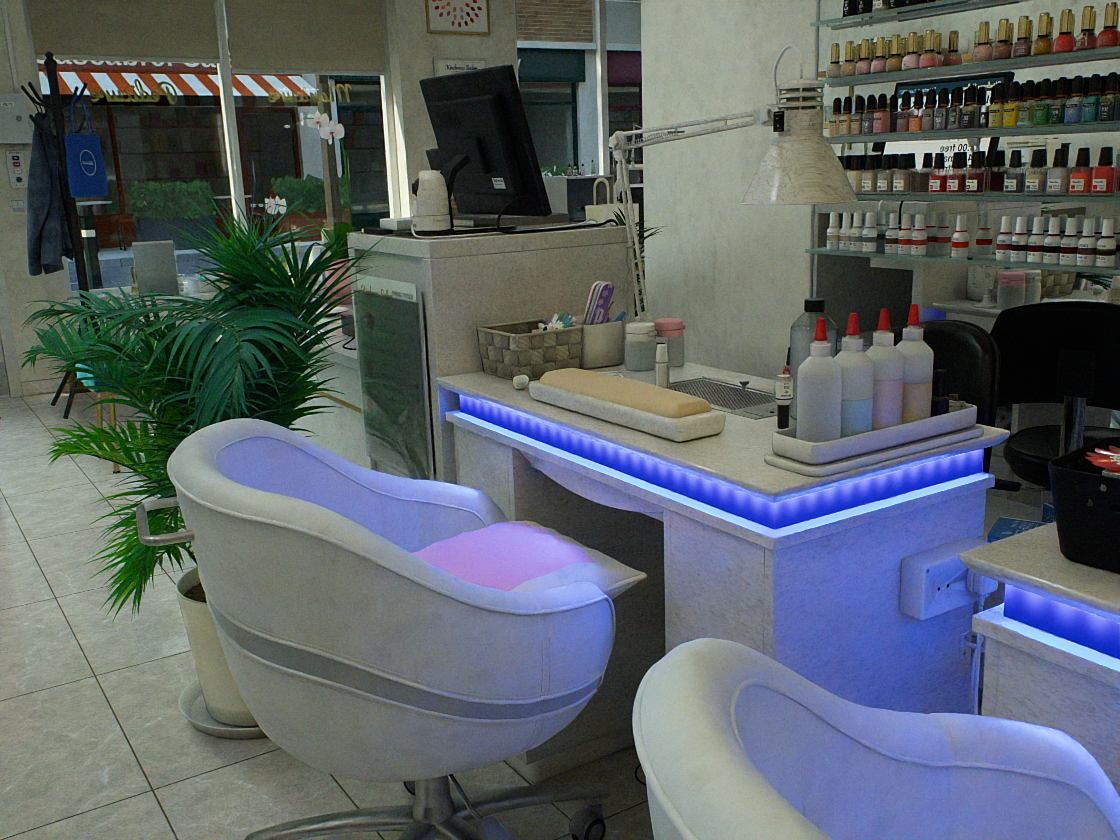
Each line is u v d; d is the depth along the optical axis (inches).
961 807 36.96
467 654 53.68
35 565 133.61
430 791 67.84
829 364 54.01
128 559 77.41
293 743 56.28
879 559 58.60
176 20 243.26
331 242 135.62
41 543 141.48
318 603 51.86
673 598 61.94
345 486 73.30
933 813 36.56
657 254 118.00
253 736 90.92
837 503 56.61
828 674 58.04
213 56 248.82
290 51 257.94
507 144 83.78
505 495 77.35
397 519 75.18
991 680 44.15
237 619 55.07
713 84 106.31
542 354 79.67
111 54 237.45
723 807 21.47
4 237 228.63
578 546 66.15
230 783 84.80
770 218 102.58
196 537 55.93
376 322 90.33
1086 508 40.79
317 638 52.53
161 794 83.70
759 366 107.09
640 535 83.31
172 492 79.21
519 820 78.69
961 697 65.09
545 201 84.44
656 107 114.21
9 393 234.68
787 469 55.15
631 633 84.66
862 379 55.15
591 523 80.50
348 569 51.21
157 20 241.17
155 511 79.59
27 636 113.20
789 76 97.77
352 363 97.18
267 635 53.74
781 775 31.98
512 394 75.43
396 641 52.44
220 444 64.25
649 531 83.73
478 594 53.66
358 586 51.44
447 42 273.99
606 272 89.48
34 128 208.19
